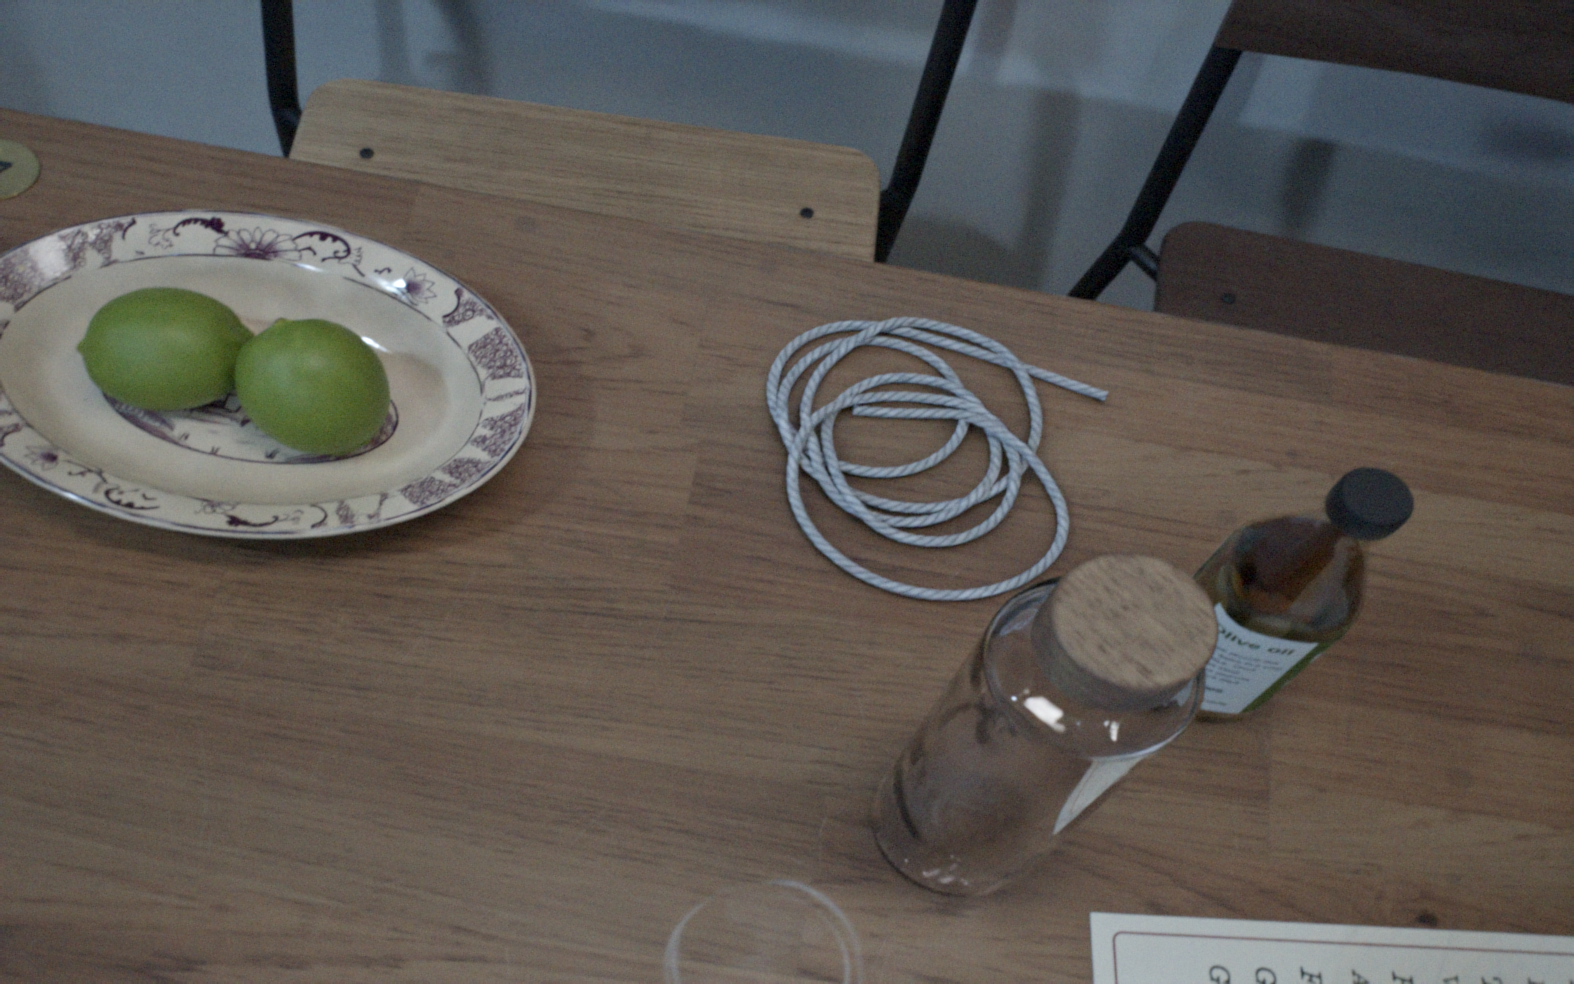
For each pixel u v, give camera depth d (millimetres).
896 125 1498
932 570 882
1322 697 877
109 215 917
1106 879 816
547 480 877
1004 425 929
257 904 760
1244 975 802
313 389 812
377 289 881
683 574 862
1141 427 940
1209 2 1331
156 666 805
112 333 819
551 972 763
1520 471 959
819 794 818
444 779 798
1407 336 1366
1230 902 819
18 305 849
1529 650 905
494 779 801
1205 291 1361
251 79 1542
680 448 896
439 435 870
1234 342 975
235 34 1492
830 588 869
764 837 804
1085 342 961
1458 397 977
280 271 884
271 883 765
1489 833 853
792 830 808
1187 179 1517
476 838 787
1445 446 960
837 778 823
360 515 812
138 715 793
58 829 764
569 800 801
